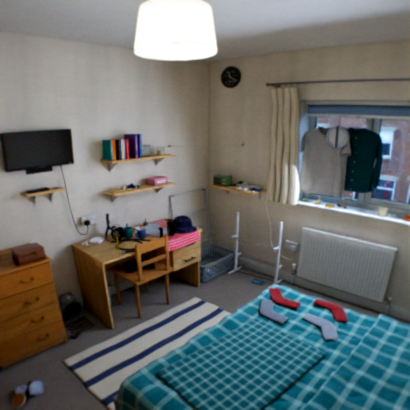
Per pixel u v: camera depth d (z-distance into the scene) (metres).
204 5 1.110
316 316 1.906
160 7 1.064
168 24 1.072
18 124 2.194
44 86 2.262
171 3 1.055
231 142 3.542
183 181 3.601
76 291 2.875
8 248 2.312
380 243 2.679
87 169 2.711
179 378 1.421
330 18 1.827
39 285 2.133
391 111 2.446
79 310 2.741
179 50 1.388
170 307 2.971
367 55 2.360
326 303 2.031
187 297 3.153
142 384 1.378
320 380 1.386
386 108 2.470
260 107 3.182
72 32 2.108
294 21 1.934
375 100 2.478
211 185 3.585
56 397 1.846
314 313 1.956
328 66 2.605
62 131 2.392
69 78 2.390
